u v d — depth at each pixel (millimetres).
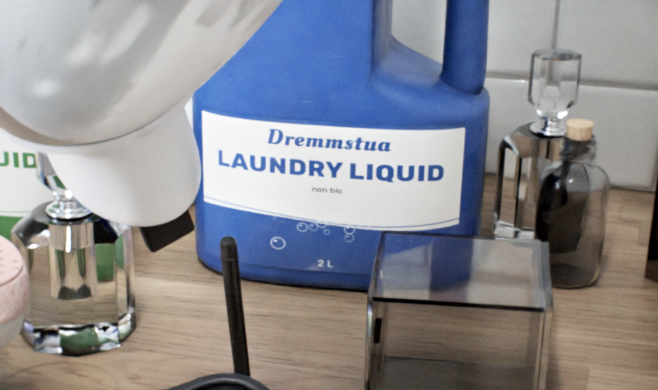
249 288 749
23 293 549
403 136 703
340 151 710
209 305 728
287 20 685
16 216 734
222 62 391
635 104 877
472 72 717
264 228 737
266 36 691
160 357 671
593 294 750
